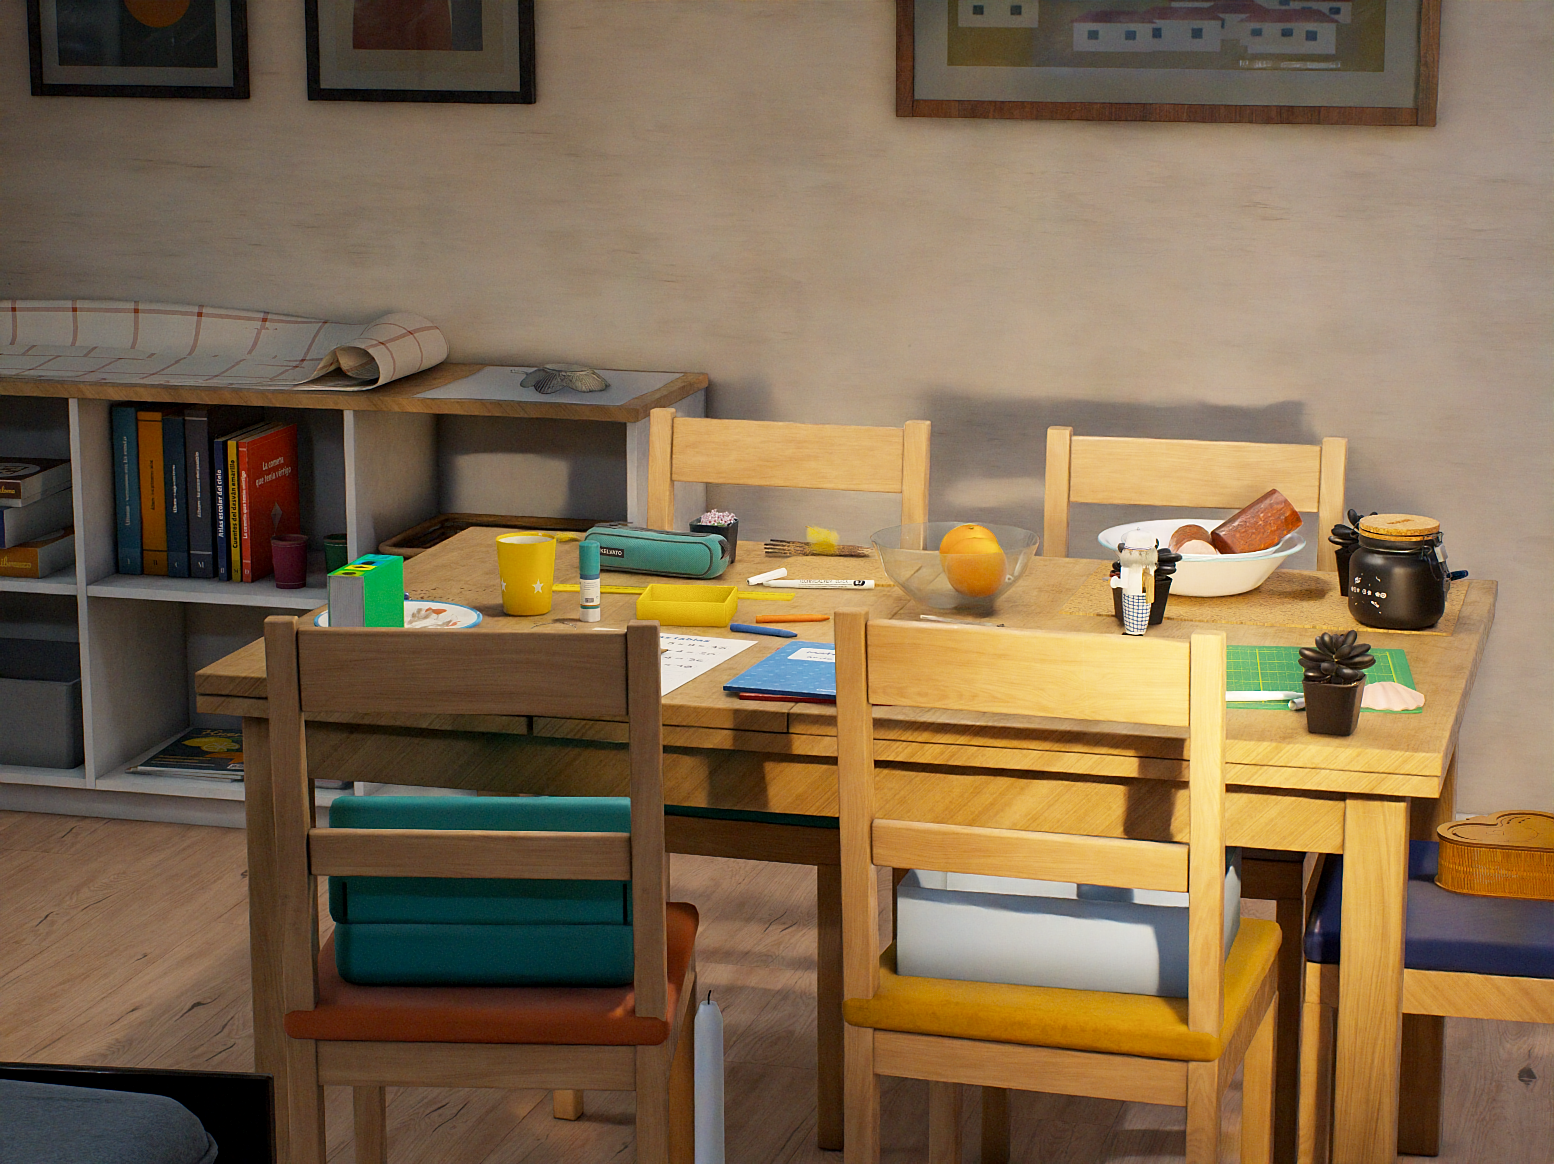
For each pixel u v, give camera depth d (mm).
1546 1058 4785
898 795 3720
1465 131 5515
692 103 5851
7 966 5197
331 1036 3572
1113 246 5707
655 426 4759
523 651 3439
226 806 5935
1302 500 4527
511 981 3615
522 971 3607
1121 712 3425
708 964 5200
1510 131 5496
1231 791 3619
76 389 5806
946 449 5856
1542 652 5654
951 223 5773
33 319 6115
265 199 6098
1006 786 3685
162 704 6208
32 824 5965
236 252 6133
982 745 3632
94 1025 4932
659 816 3480
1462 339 5584
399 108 5995
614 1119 4559
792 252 5857
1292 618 4114
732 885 5602
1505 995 3782
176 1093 2993
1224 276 5667
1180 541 4251
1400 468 5654
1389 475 5662
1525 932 3808
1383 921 3592
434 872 3521
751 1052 4815
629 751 3462
